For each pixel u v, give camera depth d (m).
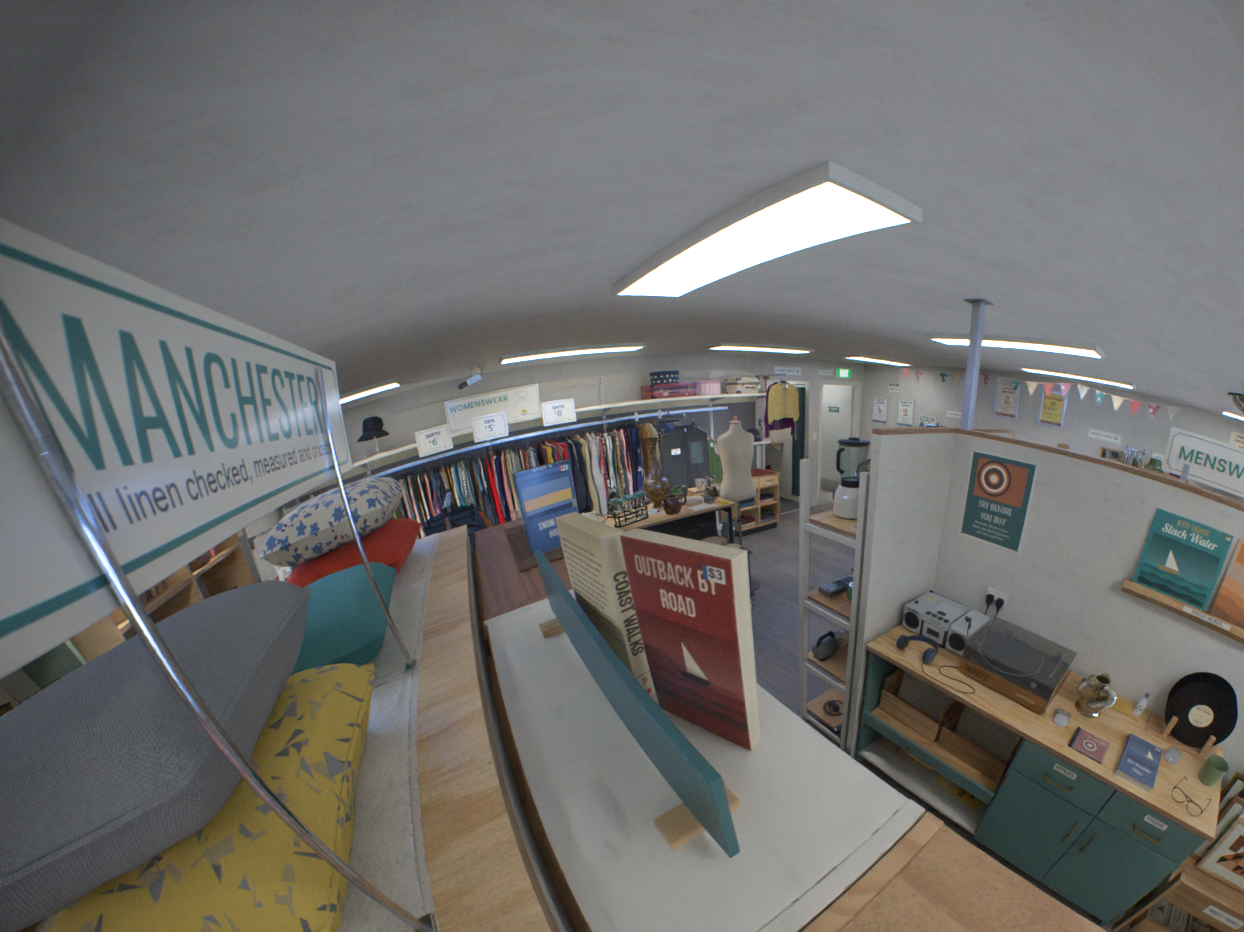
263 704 0.133
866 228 0.748
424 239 0.421
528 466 3.130
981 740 1.876
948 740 1.845
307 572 0.452
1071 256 0.751
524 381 3.196
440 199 0.321
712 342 3.309
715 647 0.338
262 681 0.133
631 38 0.147
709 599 0.314
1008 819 1.585
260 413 0.114
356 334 0.722
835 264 1.136
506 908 0.200
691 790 0.272
